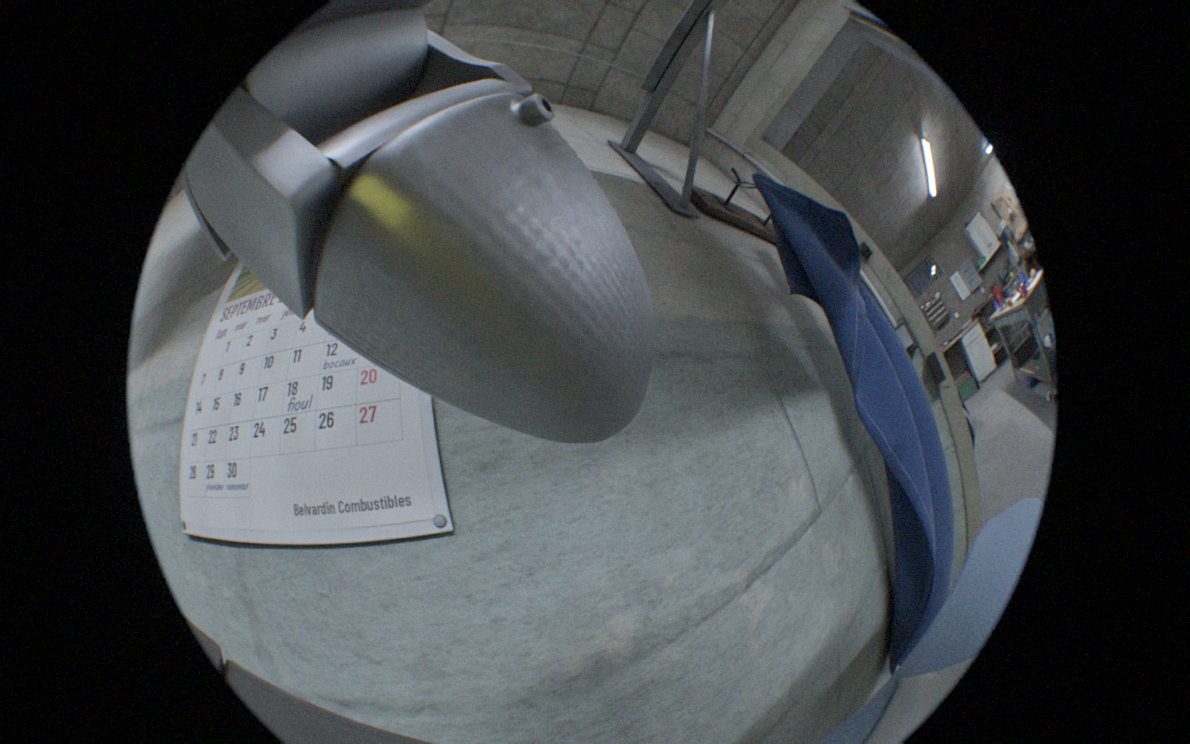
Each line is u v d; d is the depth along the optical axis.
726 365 0.286
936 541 0.172
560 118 0.602
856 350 0.281
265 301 0.132
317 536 0.100
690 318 0.303
